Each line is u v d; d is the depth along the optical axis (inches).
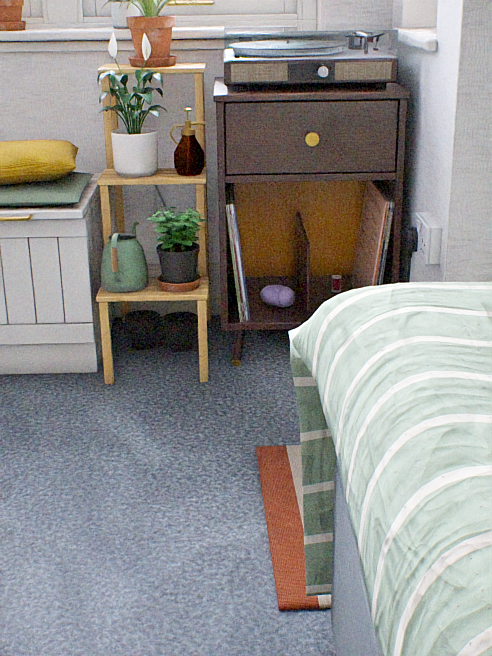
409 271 86.53
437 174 82.34
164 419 87.59
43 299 94.78
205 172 97.23
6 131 106.54
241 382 95.28
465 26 73.37
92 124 106.45
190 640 58.53
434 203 83.75
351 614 46.71
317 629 59.35
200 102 97.86
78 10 105.89
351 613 46.70
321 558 56.11
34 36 101.57
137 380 96.10
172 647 57.95
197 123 94.86
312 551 56.11
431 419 33.12
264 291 100.48
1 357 97.31
